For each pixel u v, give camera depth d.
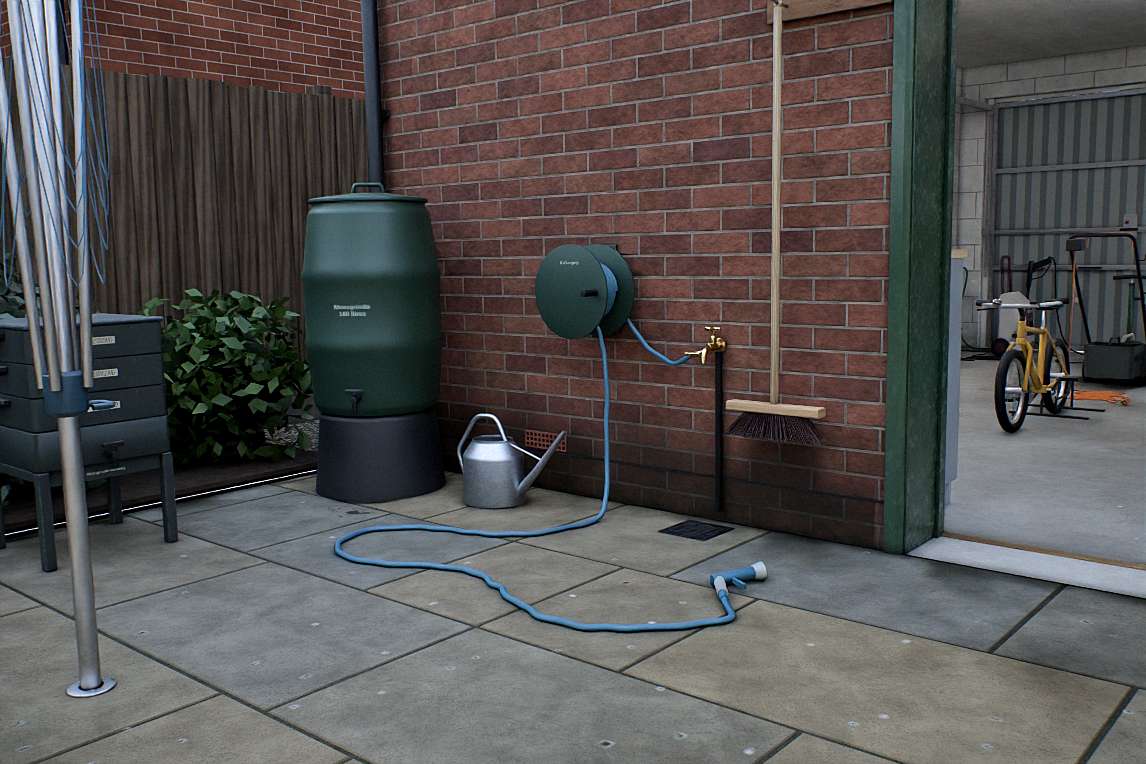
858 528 3.159
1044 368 5.359
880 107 2.964
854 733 1.953
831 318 3.138
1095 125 8.238
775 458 3.322
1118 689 2.121
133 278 4.934
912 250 2.950
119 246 4.866
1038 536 3.230
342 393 3.826
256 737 1.984
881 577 2.863
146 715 2.088
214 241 5.241
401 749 1.924
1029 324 8.236
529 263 3.928
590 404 3.808
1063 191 8.449
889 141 2.958
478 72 3.989
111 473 3.197
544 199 3.841
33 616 2.682
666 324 3.543
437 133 4.177
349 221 3.741
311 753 1.916
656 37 3.436
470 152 4.067
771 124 3.196
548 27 3.735
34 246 2.033
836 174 3.075
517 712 2.069
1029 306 4.995
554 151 3.783
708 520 3.495
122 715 2.090
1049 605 2.617
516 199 3.934
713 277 3.397
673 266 3.496
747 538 3.270
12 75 4.459
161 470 3.319
